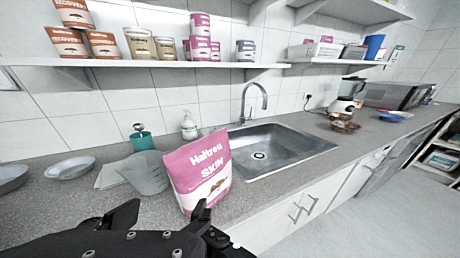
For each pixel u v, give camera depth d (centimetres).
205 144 33.3
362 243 94.9
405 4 94.2
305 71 109.0
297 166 55.4
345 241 95.9
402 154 102.0
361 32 116.6
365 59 111.1
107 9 50.7
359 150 66.5
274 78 98.8
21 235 32.2
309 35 94.9
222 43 73.1
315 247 92.6
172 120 80.4
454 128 165.5
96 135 67.3
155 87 68.9
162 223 34.9
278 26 82.3
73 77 45.2
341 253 89.7
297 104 123.4
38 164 55.9
